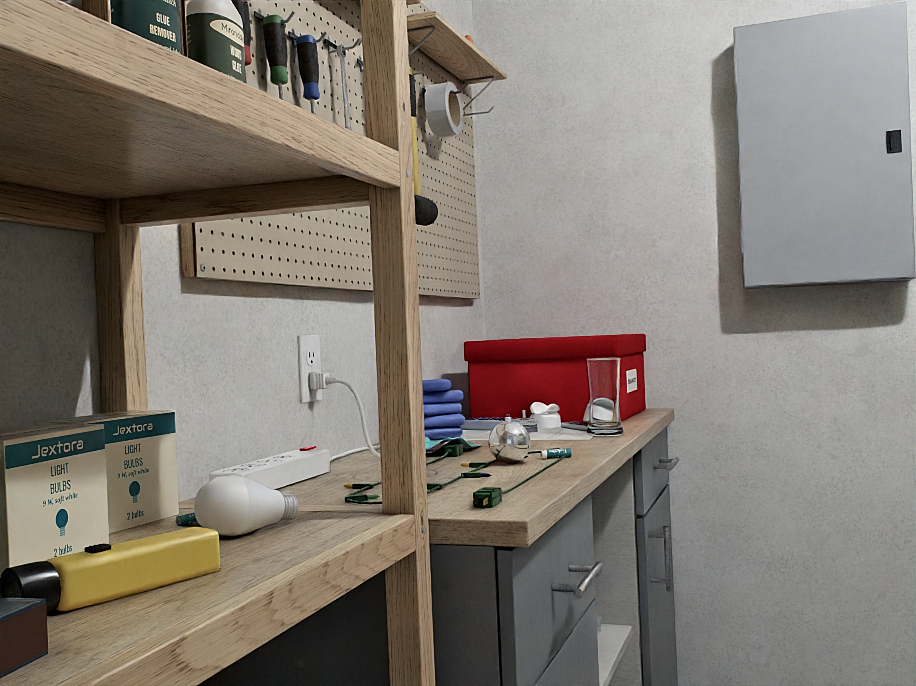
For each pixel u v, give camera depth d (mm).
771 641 2274
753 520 2282
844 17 2096
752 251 2173
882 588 2188
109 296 1082
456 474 1356
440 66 2170
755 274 2171
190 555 727
